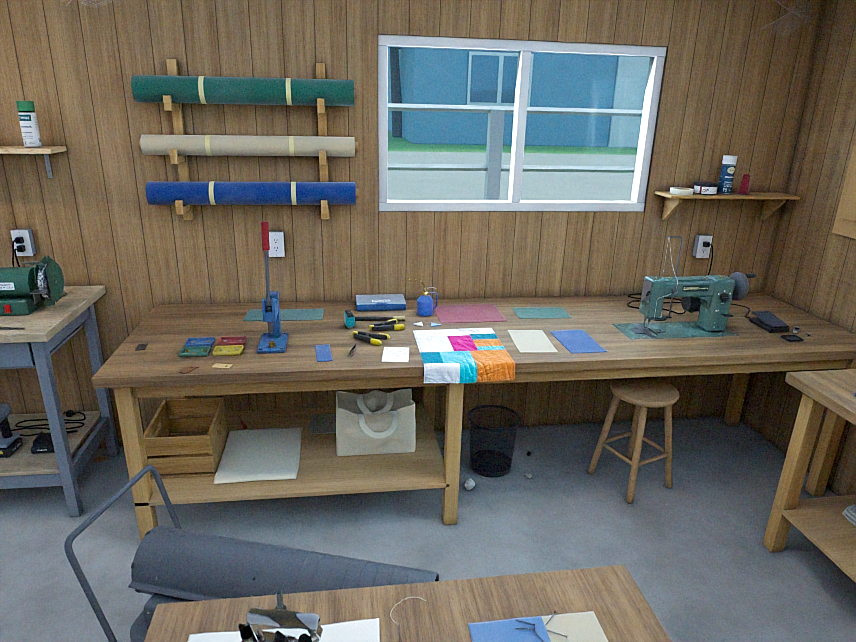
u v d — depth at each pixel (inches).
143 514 96.19
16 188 106.41
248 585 68.20
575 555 98.75
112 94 103.43
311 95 102.90
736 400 138.01
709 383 141.49
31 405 120.58
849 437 112.37
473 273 123.90
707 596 90.80
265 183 108.26
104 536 100.21
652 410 141.88
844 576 95.10
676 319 115.13
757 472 122.52
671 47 113.68
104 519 104.27
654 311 105.97
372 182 114.75
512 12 107.76
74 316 100.76
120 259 113.19
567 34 110.33
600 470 122.17
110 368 88.57
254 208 113.39
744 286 105.89
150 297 116.44
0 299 97.06
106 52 101.10
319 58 106.03
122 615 84.91
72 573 92.14
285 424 119.60
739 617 87.05
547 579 50.99
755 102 119.61
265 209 113.73
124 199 109.61
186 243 113.87
